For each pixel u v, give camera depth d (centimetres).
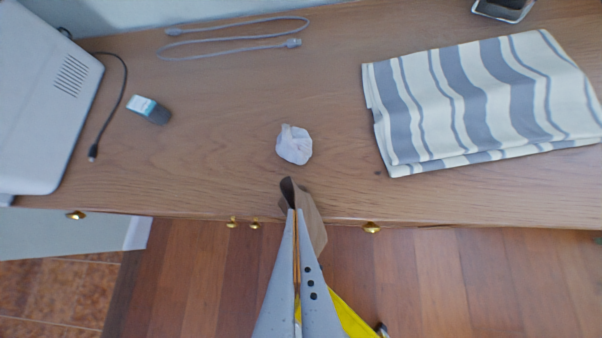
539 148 25.9
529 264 87.1
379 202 28.3
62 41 38.3
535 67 28.4
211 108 37.9
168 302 106.3
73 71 39.9
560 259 86.0
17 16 32.9
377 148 30.6
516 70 29.1
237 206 31.4
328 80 35.6
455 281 89.5
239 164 33.5
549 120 26.9
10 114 32.2
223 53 41.4
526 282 85.5
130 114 40.8
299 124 33.9
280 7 43.6
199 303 103.7
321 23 39.8
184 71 41.9
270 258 104.7
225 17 46.2
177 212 32.9
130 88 43.0
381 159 30.0
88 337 107.6
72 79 39.8
